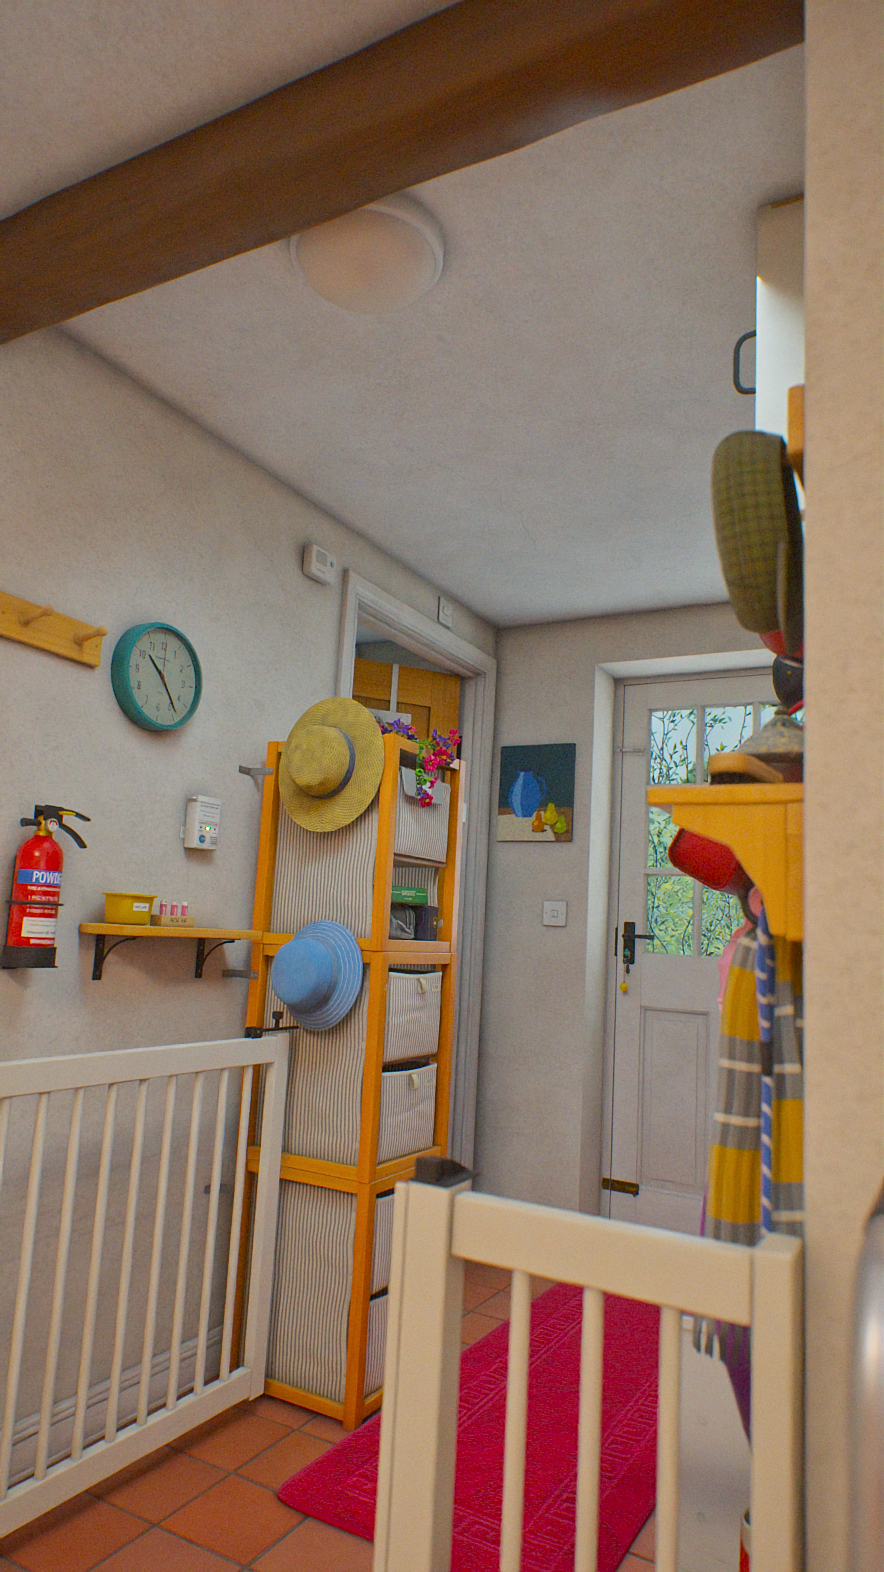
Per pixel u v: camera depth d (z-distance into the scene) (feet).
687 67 3.807
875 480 2.889
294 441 7.703
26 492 6.148
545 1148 10.833
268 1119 6.981
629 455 7.630
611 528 8.995
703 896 11.200
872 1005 2.681
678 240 5.274
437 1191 3.039
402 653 12.785
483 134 4.180
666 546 9.333
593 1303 2.802
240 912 7.832
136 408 6.975
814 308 3.059
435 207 5.132
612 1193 11.126
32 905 5.805
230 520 7.832
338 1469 6.146
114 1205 6.638
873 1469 1.378
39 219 5.214
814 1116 2.709
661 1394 2.680
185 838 7.279
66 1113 6.309
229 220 4.784
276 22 4.129
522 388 6.781
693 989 11.033
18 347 6.120
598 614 11.382
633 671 11.642
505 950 11.430
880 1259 1.526
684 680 11.644
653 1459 6.474
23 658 6.101
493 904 11.596
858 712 2.814
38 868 5.840
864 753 2.789
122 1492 5.821
